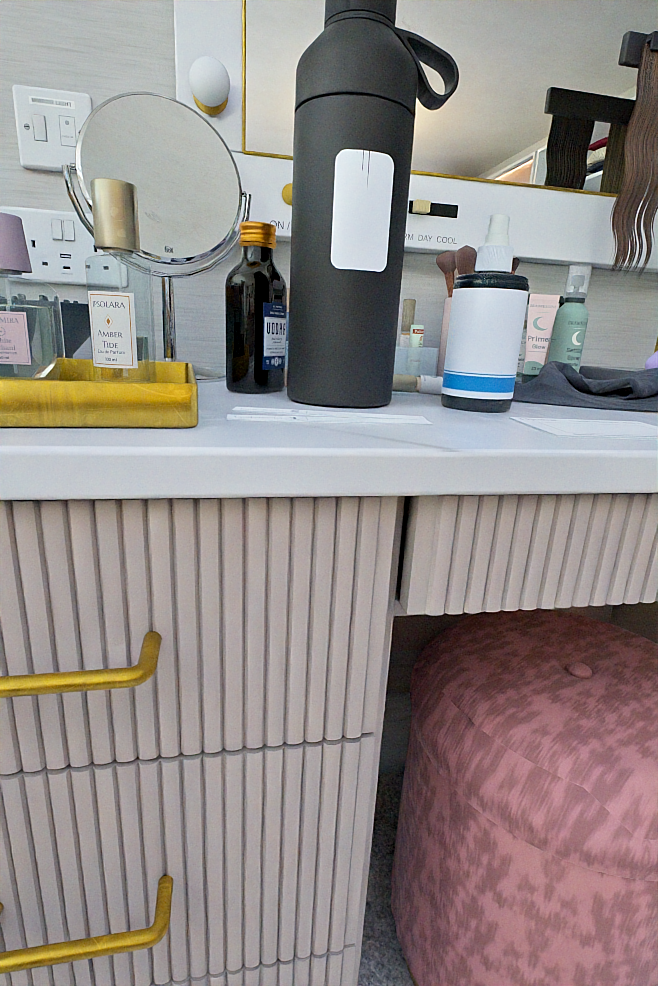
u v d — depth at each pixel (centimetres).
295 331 40.7
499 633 68.2
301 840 35.6
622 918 47.8
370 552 29.9
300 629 30.4
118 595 27.8
